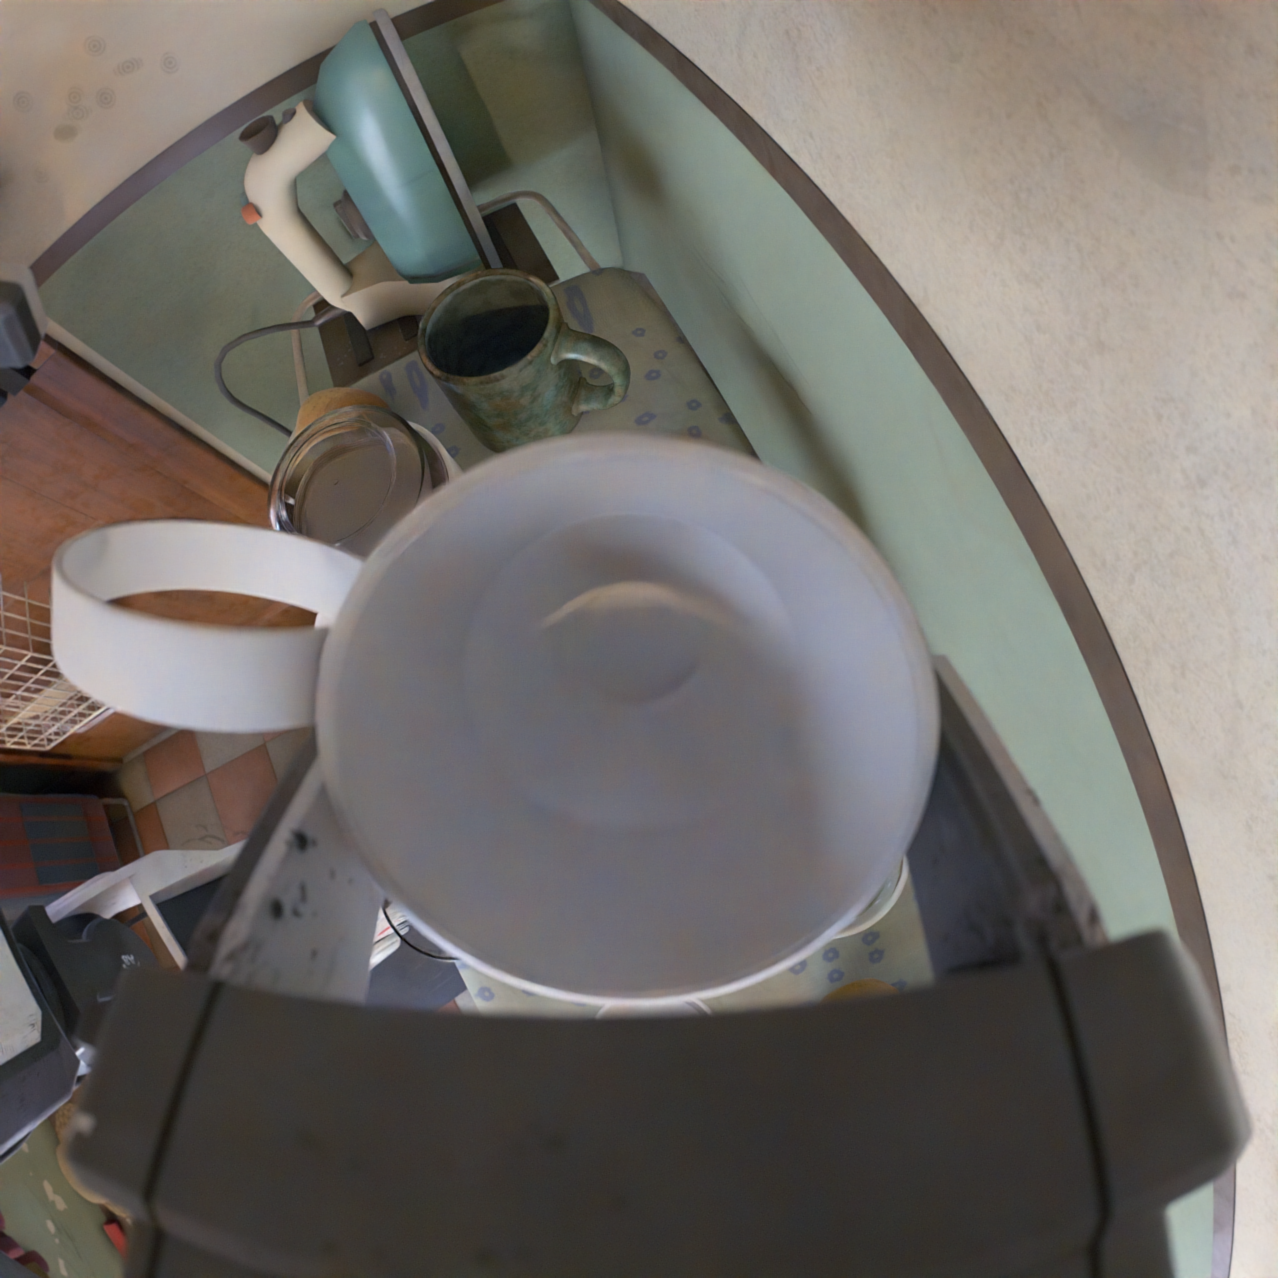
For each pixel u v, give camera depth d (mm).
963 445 272
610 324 493
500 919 100
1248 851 164
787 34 203
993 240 181
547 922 104
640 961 100
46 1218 636
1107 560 207
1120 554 198
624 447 74
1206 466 140
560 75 454
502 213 544
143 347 510
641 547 119
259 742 1396
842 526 75
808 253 315
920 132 179
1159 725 206
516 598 119
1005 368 216
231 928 63
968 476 280
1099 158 117
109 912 535
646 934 104
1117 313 147
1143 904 248
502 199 543
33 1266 462
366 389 507
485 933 97
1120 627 213
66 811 1156
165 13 228
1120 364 157
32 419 486
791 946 92
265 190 345
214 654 72
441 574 93
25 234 314
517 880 107
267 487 823
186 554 112
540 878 110
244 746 1398
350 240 539
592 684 137
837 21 171
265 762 1386
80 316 427
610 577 128
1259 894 160
